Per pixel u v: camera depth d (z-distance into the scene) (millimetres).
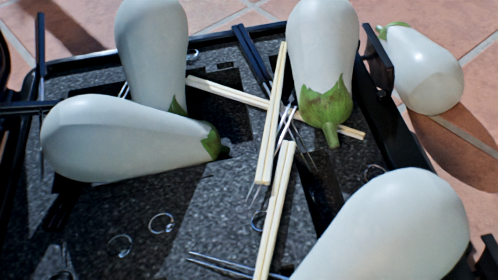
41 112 455
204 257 392
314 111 448
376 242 303
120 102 432
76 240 409
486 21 717
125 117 421
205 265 385
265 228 395
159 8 507
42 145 411
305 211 418
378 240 303
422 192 313
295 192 432
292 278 324
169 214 419
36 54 513
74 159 401
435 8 748
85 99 420
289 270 390
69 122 402
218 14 767
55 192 456
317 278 308
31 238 412
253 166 456
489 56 660
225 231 408
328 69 459
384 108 493
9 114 437
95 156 404
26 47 730
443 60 542
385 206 311
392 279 300
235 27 590
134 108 436
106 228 416
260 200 428
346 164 452
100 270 388
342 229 319
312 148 468
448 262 310
